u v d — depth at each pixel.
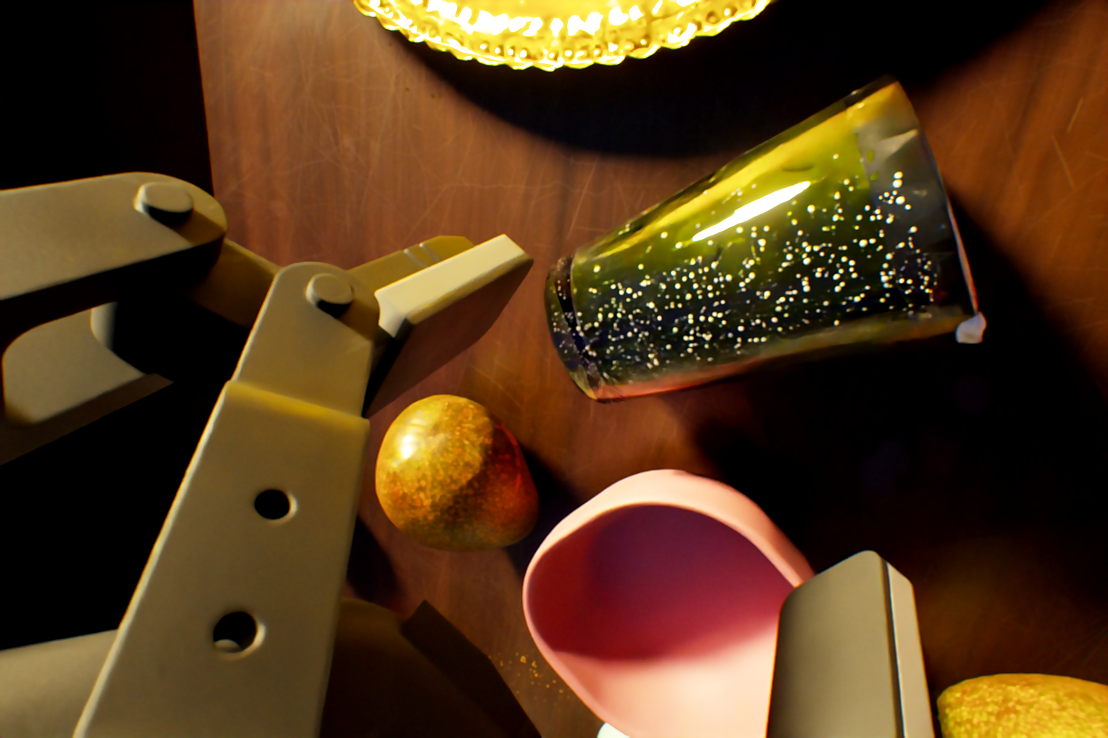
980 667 0.266
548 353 0.295
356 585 0.405
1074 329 0.214
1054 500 0.234
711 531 0.271
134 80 0.693
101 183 0.059
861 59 0.212
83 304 0.053
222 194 0.339
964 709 0.243
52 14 0.700
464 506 0.257
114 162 0.748
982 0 0.195
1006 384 0.228
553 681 0.366
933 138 0.212
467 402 0.280
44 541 0.801
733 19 0.201
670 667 0.299
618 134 0.250
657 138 0.245
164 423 0.878
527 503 0.287
